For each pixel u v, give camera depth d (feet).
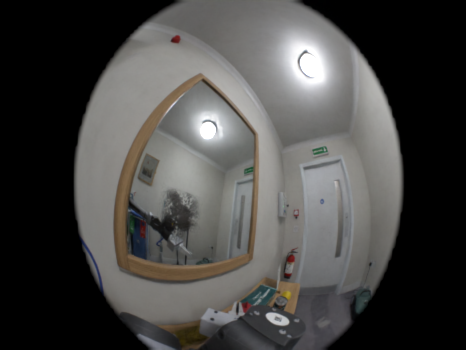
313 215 3.203
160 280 0.297
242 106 1.973
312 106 2.122
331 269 1.222
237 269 1.114
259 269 1.635
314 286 1.443
